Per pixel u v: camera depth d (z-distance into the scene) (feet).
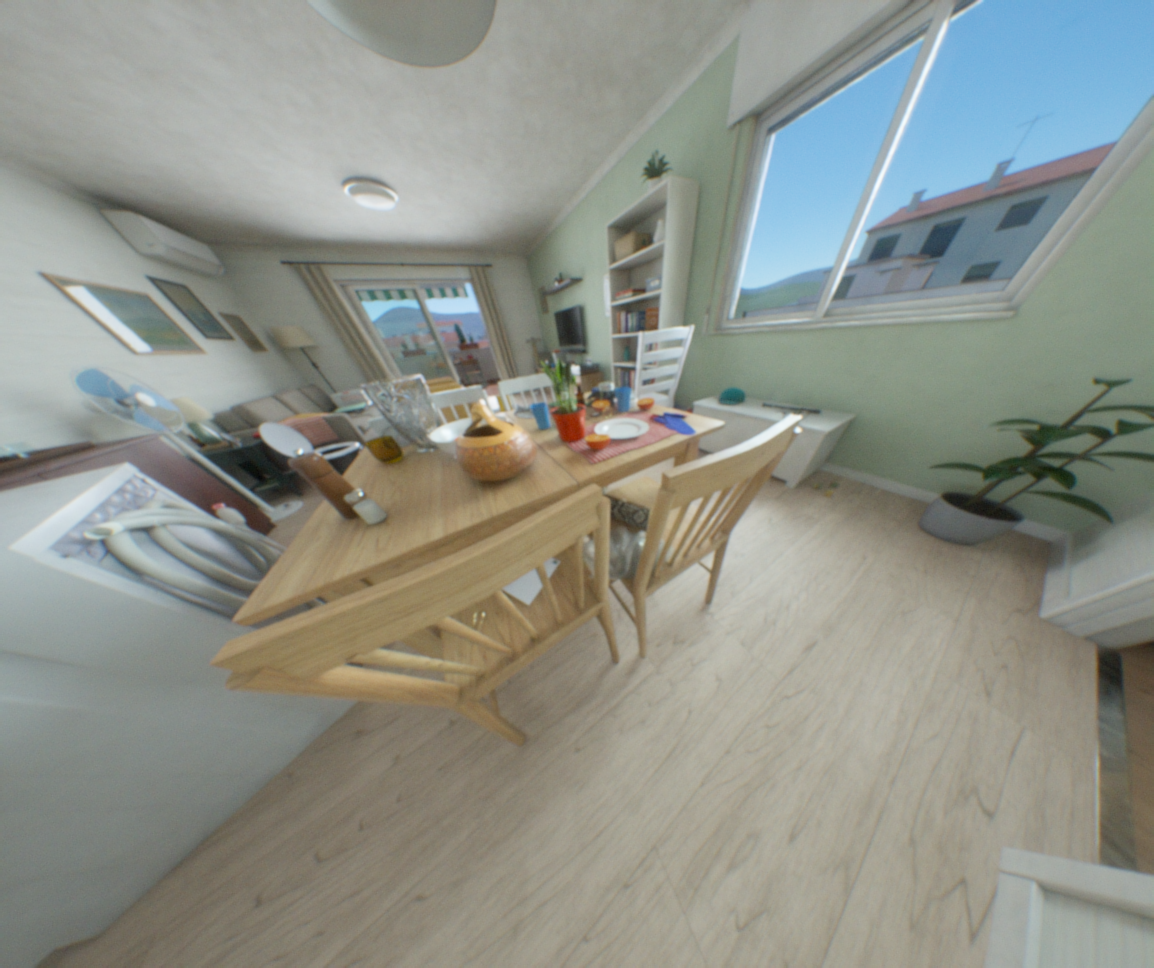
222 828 1.969
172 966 1.524
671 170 5.745
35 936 1.440
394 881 1.696
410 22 1.526
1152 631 2.159
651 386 6.008
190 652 1.611
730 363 6.298
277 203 7.173
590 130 5.875
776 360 5.401
